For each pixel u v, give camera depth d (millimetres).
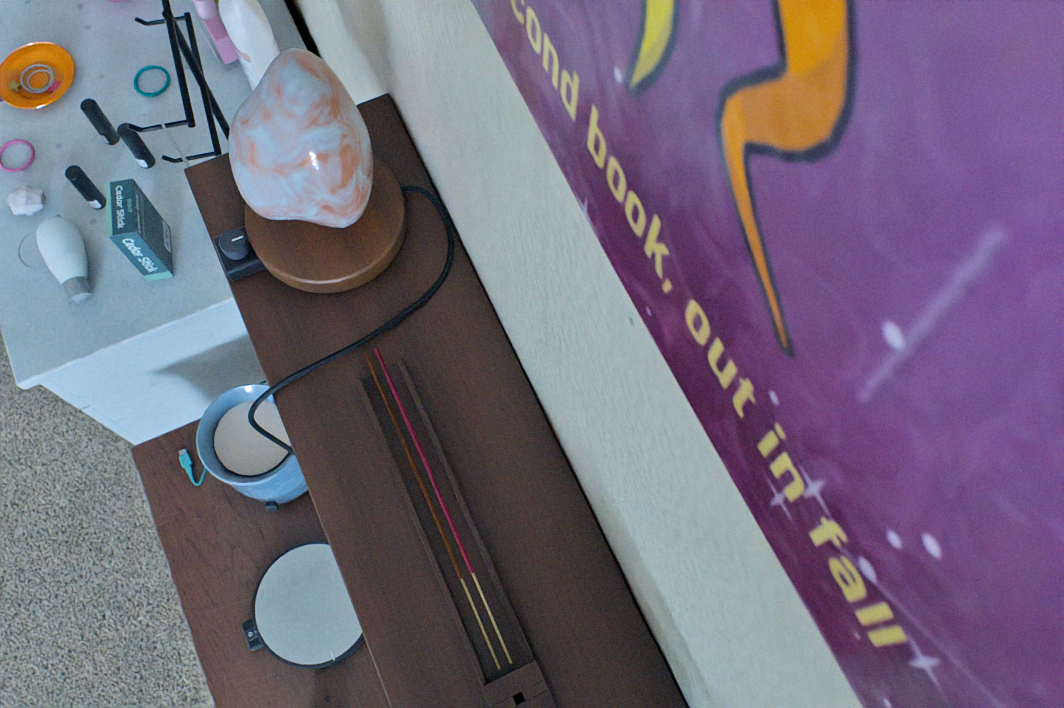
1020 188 135
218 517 1096
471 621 593
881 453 205
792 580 295
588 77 285
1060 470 152
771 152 197
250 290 675
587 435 535
